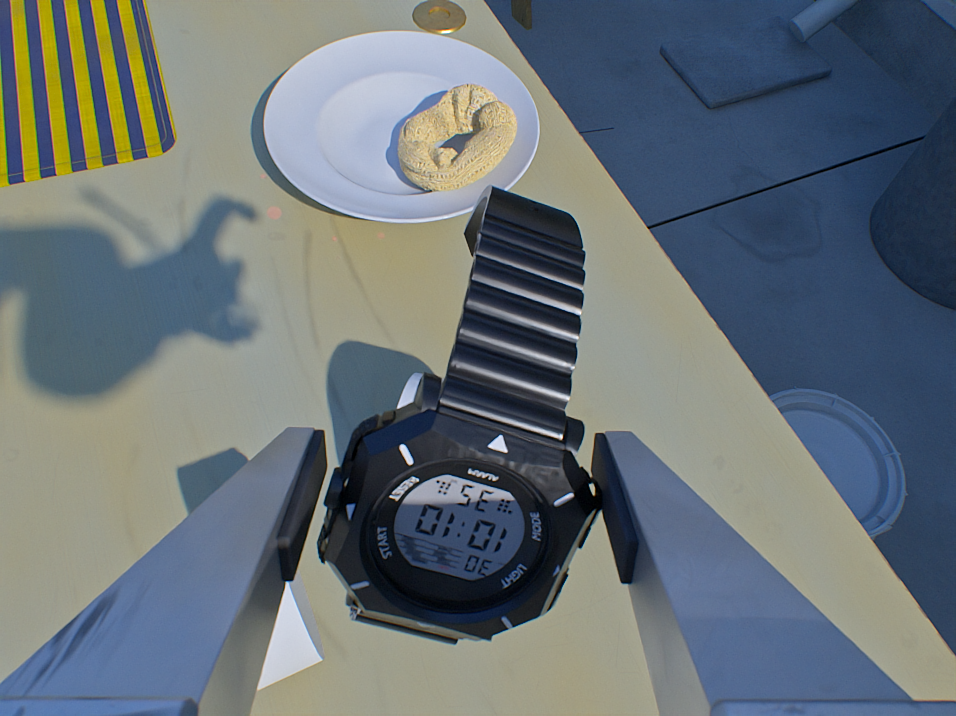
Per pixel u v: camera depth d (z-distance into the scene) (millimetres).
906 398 1427
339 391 510
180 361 513
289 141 591
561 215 162
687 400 526
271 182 609
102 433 481
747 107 1860
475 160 562
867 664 86
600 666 426
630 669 427
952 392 1442
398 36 661
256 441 485
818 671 84
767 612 94
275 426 492
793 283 1561
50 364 505
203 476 470
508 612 133
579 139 664
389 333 538
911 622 453
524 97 629
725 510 483
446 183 570
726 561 103
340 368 520
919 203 1478
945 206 1417
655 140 1769
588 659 428
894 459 1084
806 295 1546
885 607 457
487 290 133
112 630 88
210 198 595
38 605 422
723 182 1709
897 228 1552
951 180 1388
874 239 1633
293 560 114
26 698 76
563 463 123
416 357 529
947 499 1318
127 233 570
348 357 525
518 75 706
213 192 599
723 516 481
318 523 459
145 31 695
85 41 681
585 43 1952
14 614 419
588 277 580
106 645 86
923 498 1315
